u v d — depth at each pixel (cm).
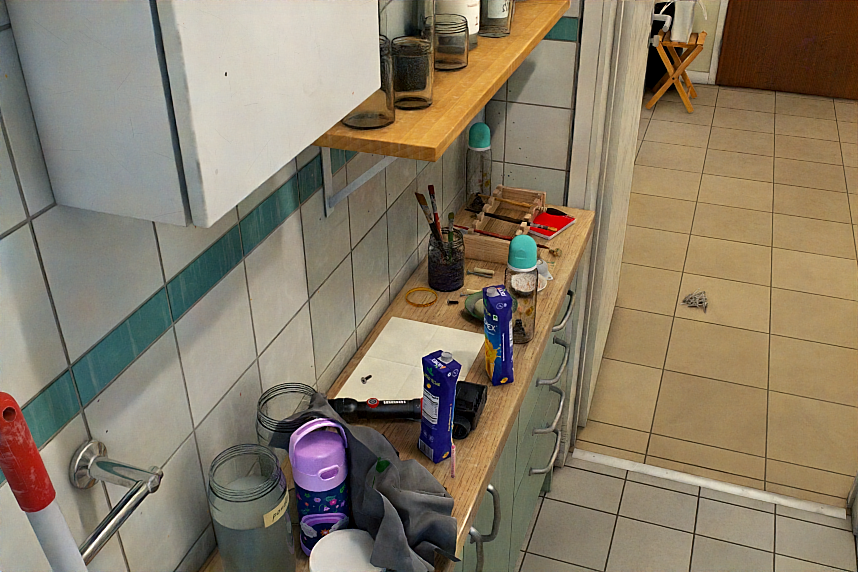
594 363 250.8
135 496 77.0
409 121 109.4
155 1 59.2
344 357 140.7
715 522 224.2
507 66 128.8
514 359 142.7
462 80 123.2
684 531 221.9
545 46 184.9
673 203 385.2
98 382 81.3
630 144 254.5
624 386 273.3
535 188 202.7
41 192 70.0
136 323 85.4
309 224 119.4
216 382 102.5
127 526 89.9
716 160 426.1
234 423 108.6
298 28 75.3
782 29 494.6
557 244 176.2
